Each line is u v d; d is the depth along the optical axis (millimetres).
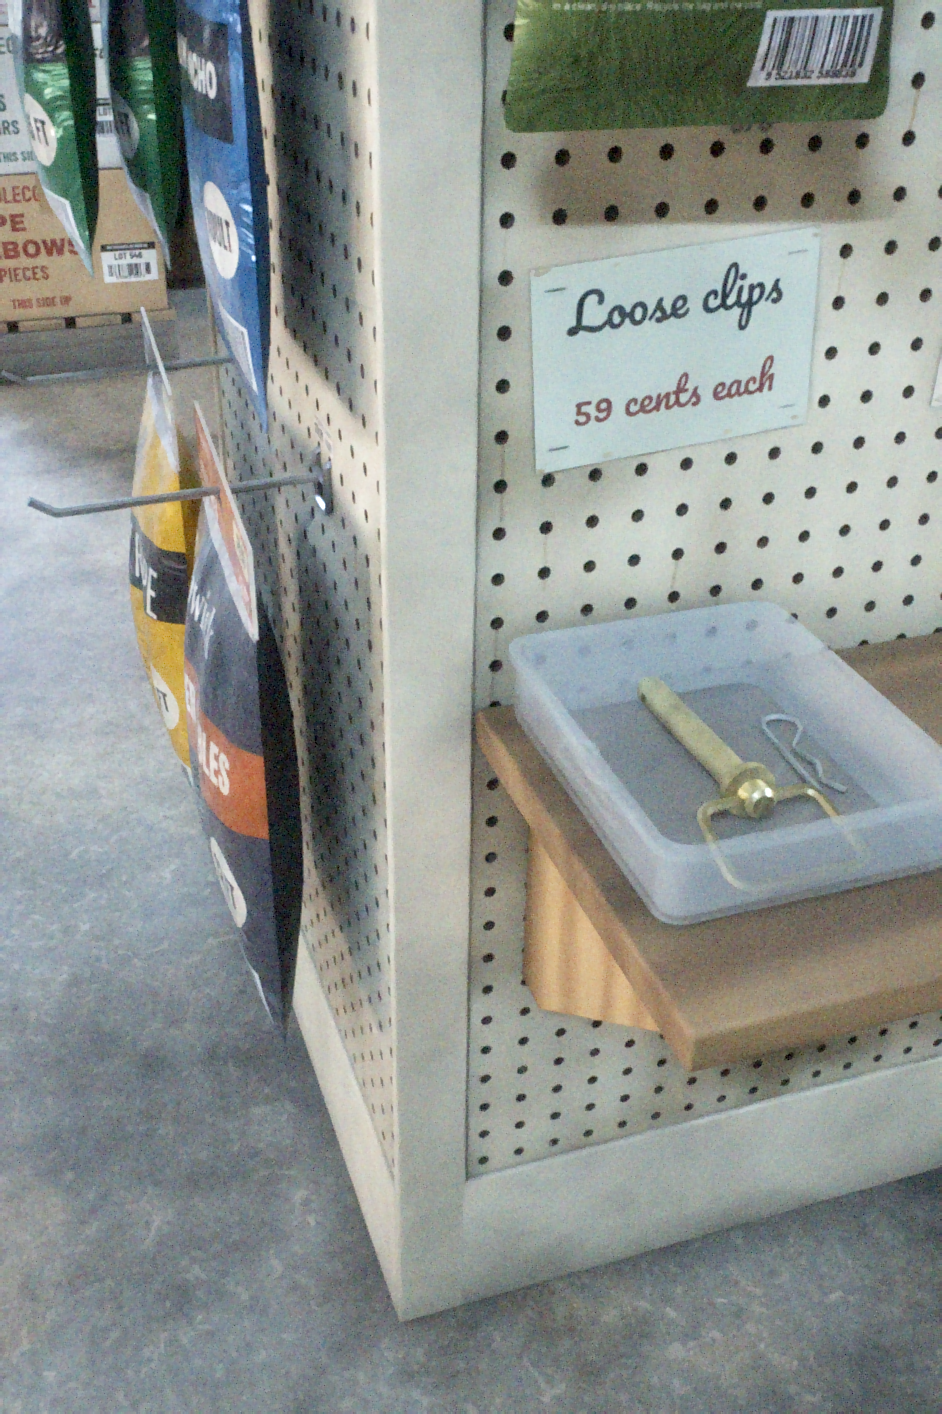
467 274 640
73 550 2100
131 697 1744
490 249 642
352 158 650
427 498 690
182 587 968
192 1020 1270
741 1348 999
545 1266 1033
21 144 2542
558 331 672
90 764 1617
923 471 784
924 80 669
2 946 1352
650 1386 973
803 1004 574
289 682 1045
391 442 670
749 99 586
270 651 766
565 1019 913
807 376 728
